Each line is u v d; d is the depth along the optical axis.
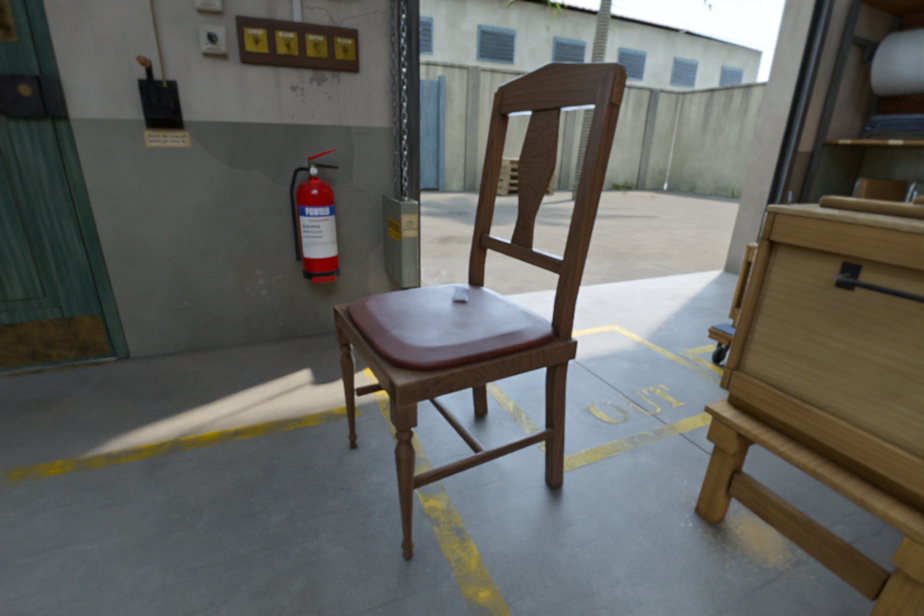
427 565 0.860
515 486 1.075
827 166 2.944
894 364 0.628
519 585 0.823
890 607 0.654
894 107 2.900
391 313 0.938
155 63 1.400
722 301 2.526
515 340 0.838
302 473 1.099
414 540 0.916
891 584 0.651
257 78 1.530
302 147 1.665
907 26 2.771
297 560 0.861
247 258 1.720
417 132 1.738
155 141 1.471
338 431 1.270
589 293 2.609
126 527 0.917
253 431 1.255
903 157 2.864
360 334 0.897
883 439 0.649
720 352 1.715
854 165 3.075
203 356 1.700
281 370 1.611
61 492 1.002
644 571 0.854
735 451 0.876
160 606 0.758
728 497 0.947
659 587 0.821
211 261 1.671
